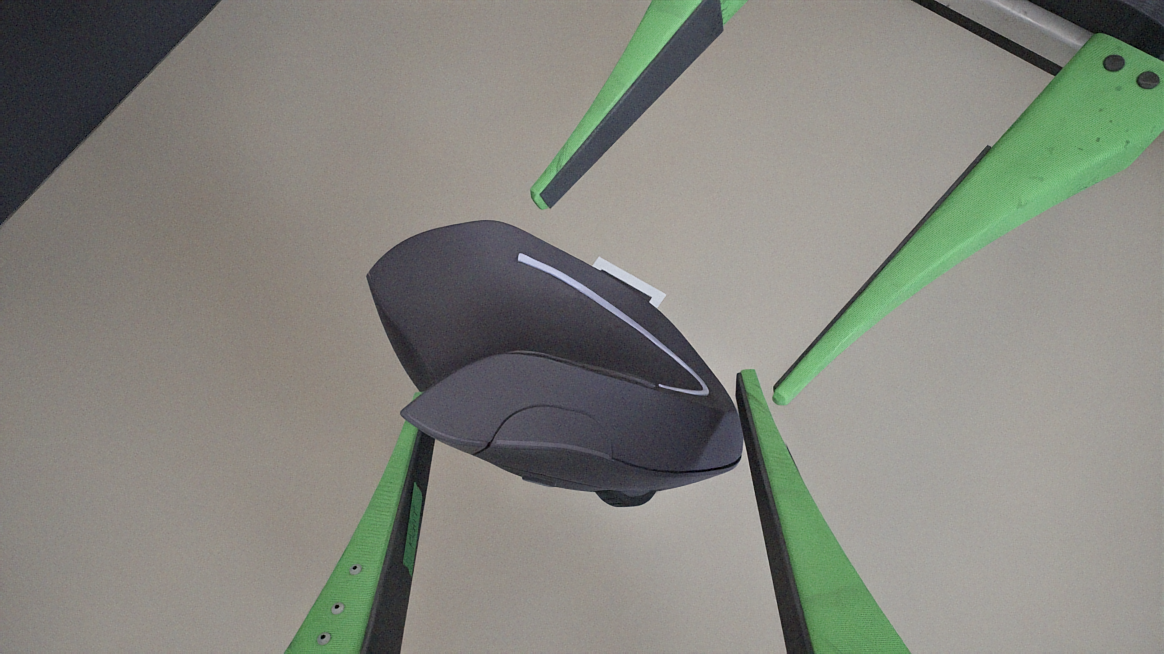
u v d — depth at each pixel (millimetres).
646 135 600
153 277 589
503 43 648
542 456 167
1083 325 510
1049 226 540
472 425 160
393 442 521
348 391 539
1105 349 503
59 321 581
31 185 627
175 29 672
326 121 633
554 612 470
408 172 606
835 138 583
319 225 594
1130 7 177
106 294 587
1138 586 448
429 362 201
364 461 518
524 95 625
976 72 595
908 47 610
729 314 536
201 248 596
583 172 230
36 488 531
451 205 591
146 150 638
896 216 554
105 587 501
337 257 582
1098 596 447
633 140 599
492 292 212
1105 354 502
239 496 516
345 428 528
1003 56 599
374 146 619
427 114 626
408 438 183
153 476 527
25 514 525
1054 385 497
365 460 518
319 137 627
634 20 645
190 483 523
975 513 471
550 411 166
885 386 506
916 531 470
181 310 576
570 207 581
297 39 671
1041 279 525
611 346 202
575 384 170
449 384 164
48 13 574
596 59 633
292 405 538
